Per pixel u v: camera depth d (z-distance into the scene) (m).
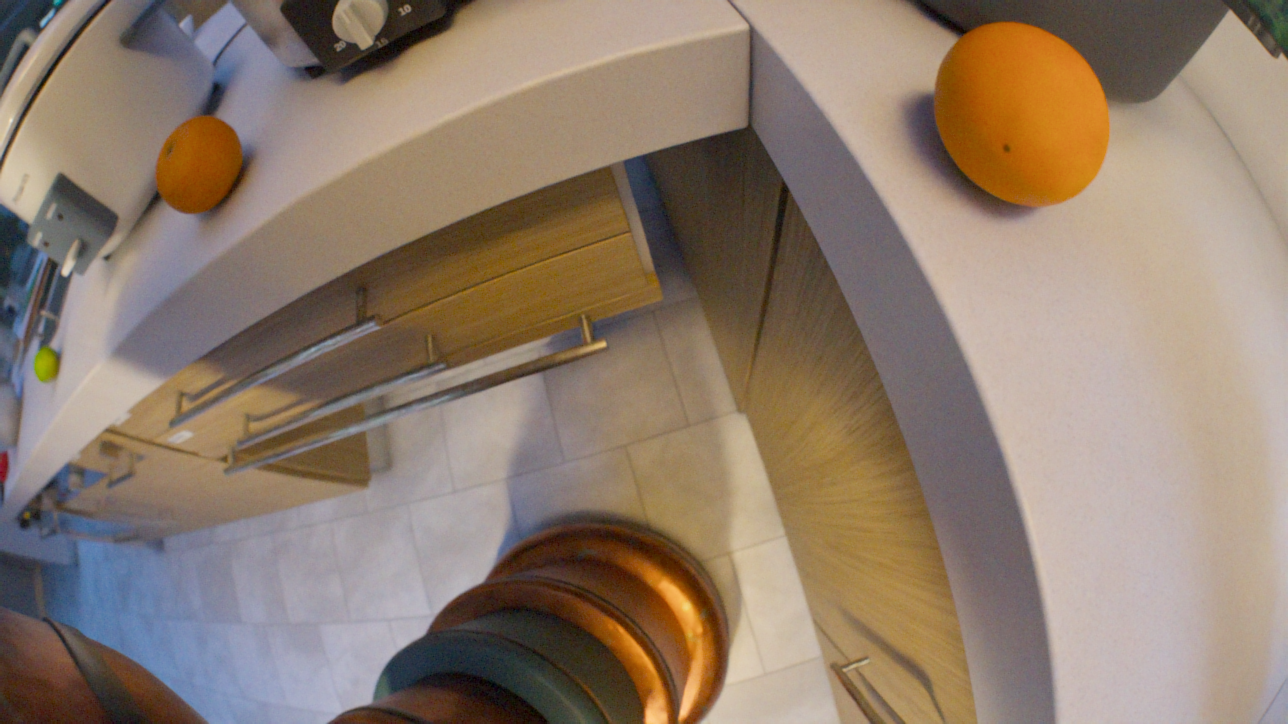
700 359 1.108
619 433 1.080
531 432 1.109
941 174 0.156
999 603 0.132
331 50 0.207
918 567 0.243
